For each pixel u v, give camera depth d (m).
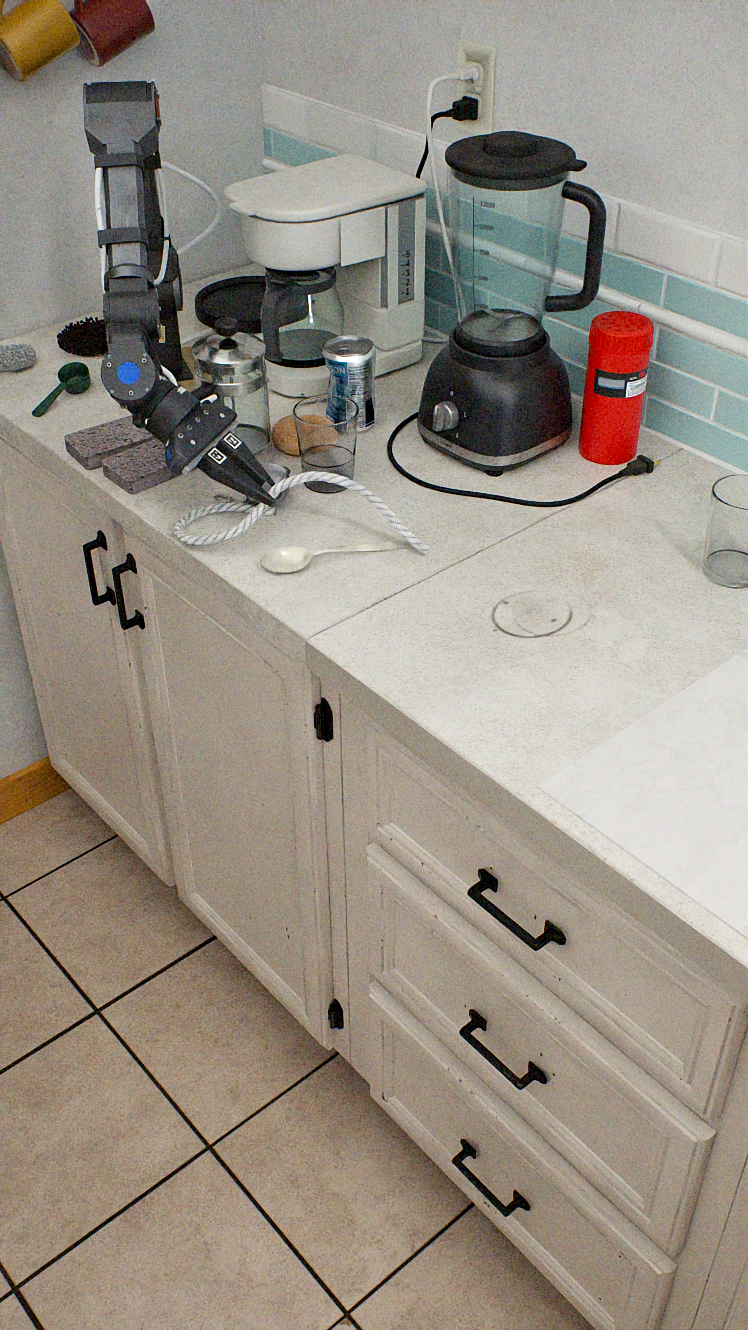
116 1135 1.888
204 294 2.020
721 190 1.468
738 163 1.437
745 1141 1.179
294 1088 1.949
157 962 2.139
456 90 1.712
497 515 1.529
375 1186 1.823
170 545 1.501
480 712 1.244
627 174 1.560
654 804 1.139
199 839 1.926
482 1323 1.672
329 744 1.493
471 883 1.348
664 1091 1.242
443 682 1.281
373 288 1.760
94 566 1.795
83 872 2.298
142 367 1.343
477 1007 1.455
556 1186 1.471
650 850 1.095
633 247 1.586
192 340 1.927
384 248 1.709
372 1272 1.726
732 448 1.598
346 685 1.312
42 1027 2.038
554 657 1.312
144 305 1.390
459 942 1.406
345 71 1.871
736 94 1.404
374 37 1.796
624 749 1.197
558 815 1.133
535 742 1.209
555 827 1.127
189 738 1.789
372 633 1.346
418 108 1.787
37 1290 1.709
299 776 1.545
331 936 1.723
